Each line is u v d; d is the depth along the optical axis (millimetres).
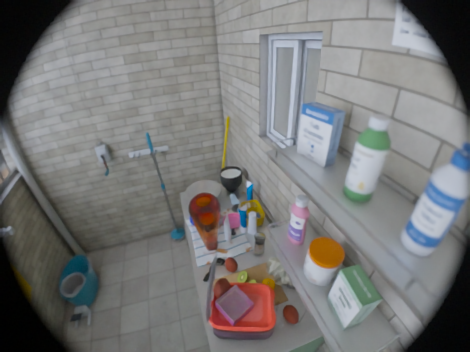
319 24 535
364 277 476
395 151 422
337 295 527
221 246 1137
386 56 384
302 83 829
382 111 430
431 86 315
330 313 550
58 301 1560
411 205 396
